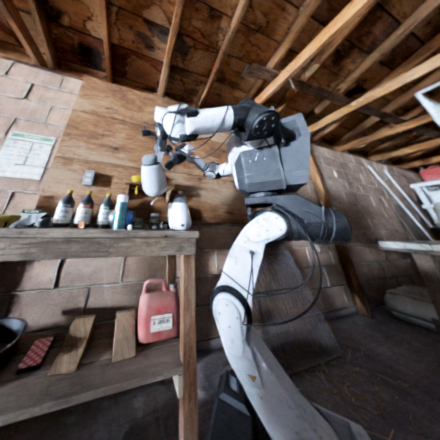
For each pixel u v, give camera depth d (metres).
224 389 0.558
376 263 1.812
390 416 0.649
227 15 1.320
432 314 1.193
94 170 1.081
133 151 1.235
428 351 1.009
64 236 0.569
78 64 1.511
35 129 1.101
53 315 0.801
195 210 1.228
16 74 1.200
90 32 1.323
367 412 0.661
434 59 1.231
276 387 0.385
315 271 1.472
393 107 2.105
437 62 1.216
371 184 2.487
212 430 0.459
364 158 2.759
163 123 0.529
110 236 0.618
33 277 0.828
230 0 1.237
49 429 0.579
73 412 0.633
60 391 0.465
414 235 2.229
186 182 1.294
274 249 1.408
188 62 1.559
